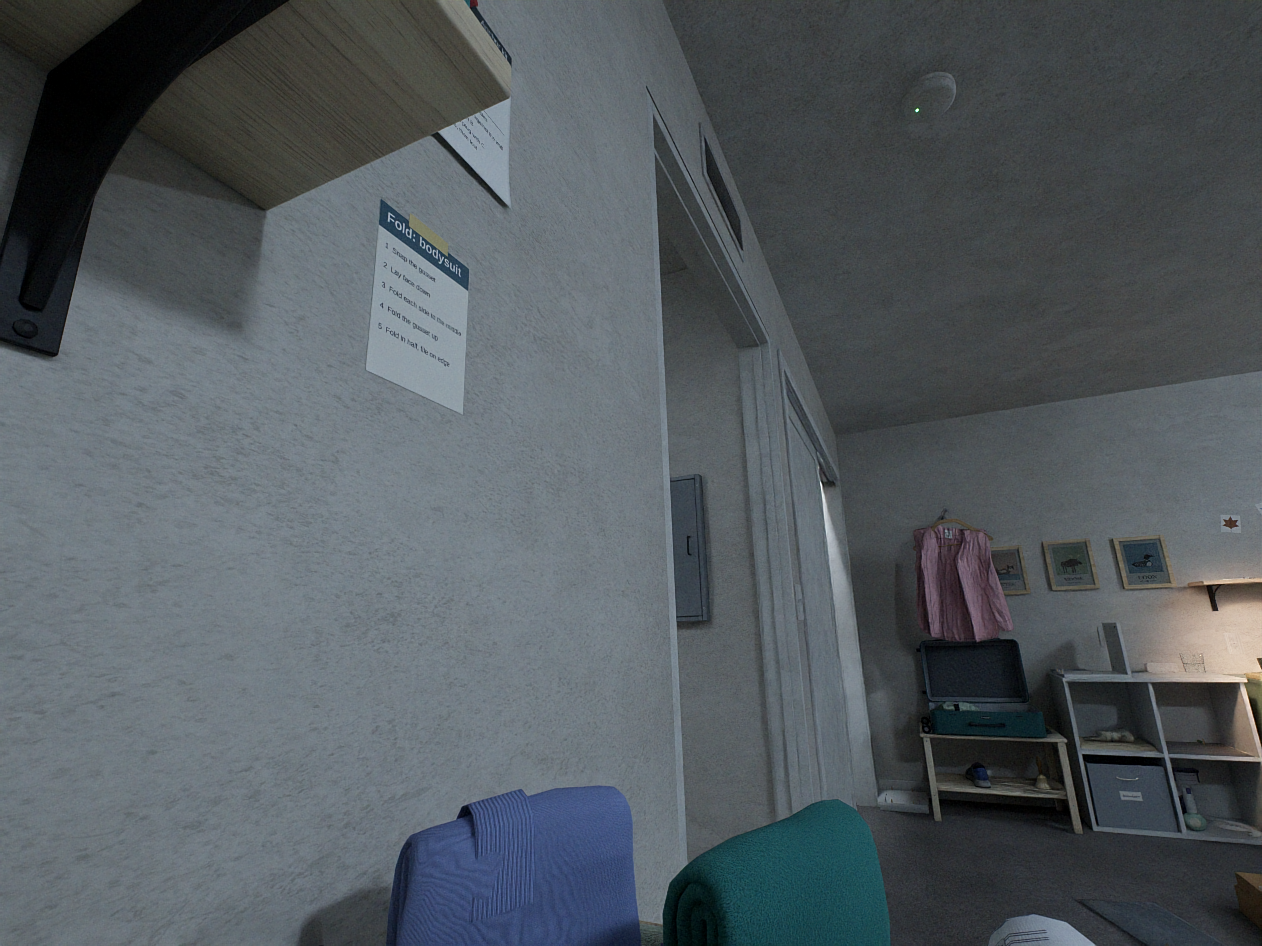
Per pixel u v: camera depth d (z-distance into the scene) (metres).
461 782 0.441
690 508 2.032
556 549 0.606
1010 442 3.913
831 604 2.899
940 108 1.568
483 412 0.524
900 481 4.142
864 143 1.722
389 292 0.438
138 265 0.288
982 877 2.521
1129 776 3.027
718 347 2.164
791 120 1.635
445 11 0.244
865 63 1.475
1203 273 2.441
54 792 0.236
